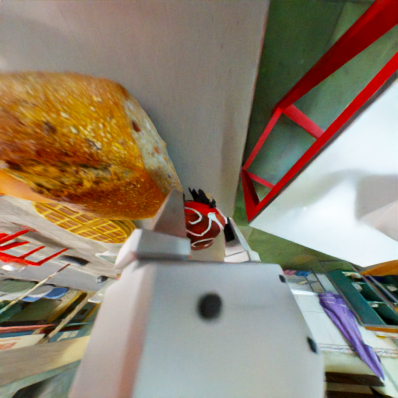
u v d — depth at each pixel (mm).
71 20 86
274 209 183
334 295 1816
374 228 197
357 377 1184
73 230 281
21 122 79
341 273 1883
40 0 81
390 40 379
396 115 94
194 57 95
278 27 374
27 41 94
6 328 5700
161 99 115
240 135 134
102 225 250
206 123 127
